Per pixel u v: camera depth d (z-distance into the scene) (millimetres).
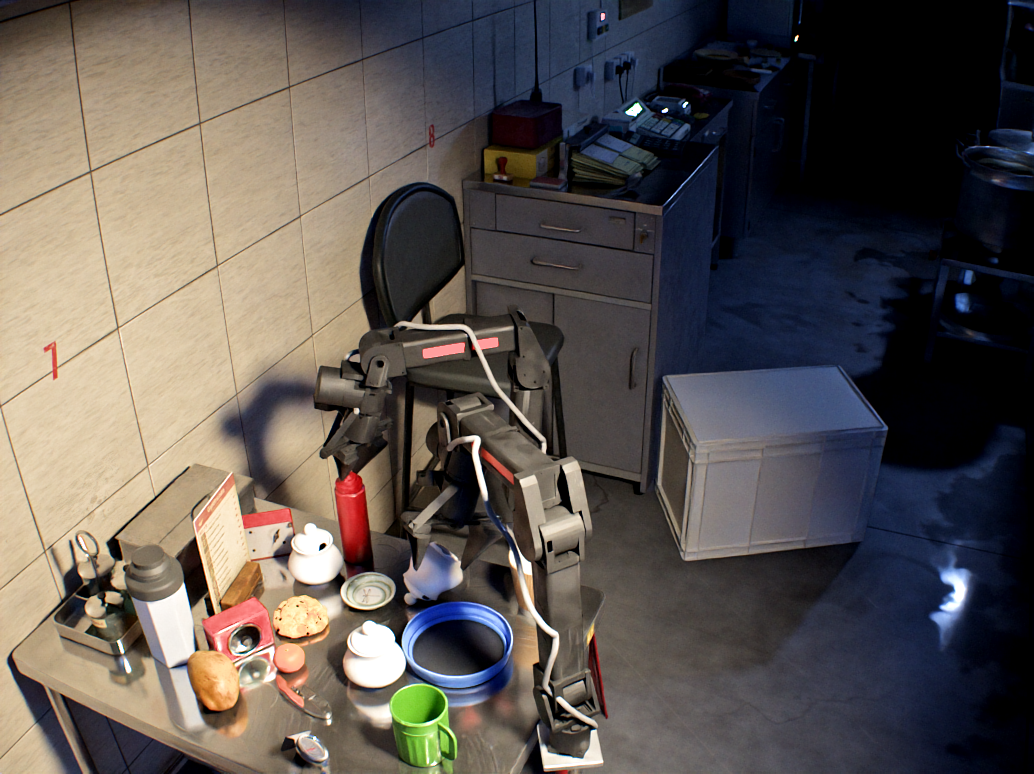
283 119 2096
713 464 2837
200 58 1797
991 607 2770
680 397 3007
